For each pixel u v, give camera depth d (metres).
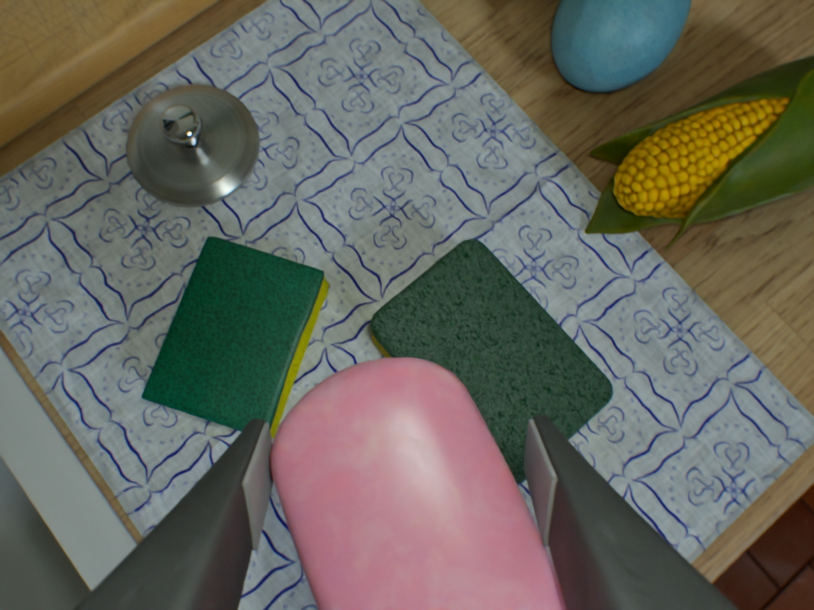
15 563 0.490
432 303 0.262
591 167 0.314
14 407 0.292
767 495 0.280
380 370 0.147
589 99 0.323
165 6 0.308
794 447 0.284
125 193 0.305
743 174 0.257
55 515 0.281
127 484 0.274
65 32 0.301
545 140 0.316
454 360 0.257
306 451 0.142
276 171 0.309
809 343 0.296
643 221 0.292
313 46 0.325
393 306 0.262
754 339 0.296
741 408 0.287
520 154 0.314
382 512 0.136
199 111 0.307
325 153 0.312
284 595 0.265
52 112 0.313
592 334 0.294
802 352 0.295
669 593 0.099
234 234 0.301
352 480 0.139
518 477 0.247
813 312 0.299
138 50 0.319
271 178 0.308
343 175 0.309
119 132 0.312
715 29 0.334
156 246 0.299
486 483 0.139
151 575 0.104
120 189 0.306
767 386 0.290
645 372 0.290
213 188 0.299
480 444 0.143
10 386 0.294
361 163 0.311
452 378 0.150
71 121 0.314
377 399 0.143
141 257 0.298
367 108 0.318
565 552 0.124
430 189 0.309
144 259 0.298
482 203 0.308
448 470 0.139
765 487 0.279
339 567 0.135
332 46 0.326
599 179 0.313
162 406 0.282
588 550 0.110
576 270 0.301
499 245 0.303
